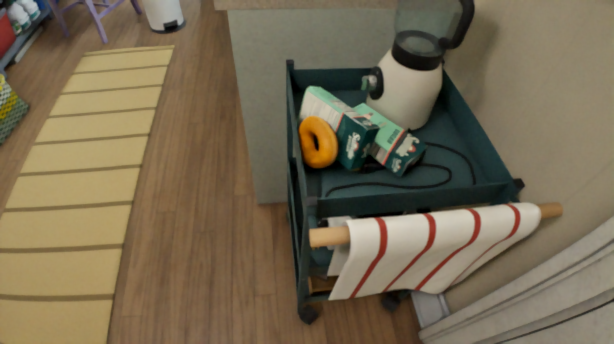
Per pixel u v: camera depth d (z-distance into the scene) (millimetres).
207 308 1099
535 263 587
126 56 2010
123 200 1335
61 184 1365
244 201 1384
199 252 1227
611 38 391
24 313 1001
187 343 1021
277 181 1257
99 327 1012
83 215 1278
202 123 1665
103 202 1324
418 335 1084
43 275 1101
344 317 1112
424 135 691
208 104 1760
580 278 462
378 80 635
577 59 461
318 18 734
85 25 2275
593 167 452
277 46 780
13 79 1839
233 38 745
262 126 998
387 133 618
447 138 690
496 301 662
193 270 1181
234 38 746
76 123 1608
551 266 510
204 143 1579
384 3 723
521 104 602
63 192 1339
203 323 1066
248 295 1138
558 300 507
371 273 484
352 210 539
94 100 1728
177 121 1664
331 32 768
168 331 1038
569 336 495
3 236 1172
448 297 933
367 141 546
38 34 2184
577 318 481
